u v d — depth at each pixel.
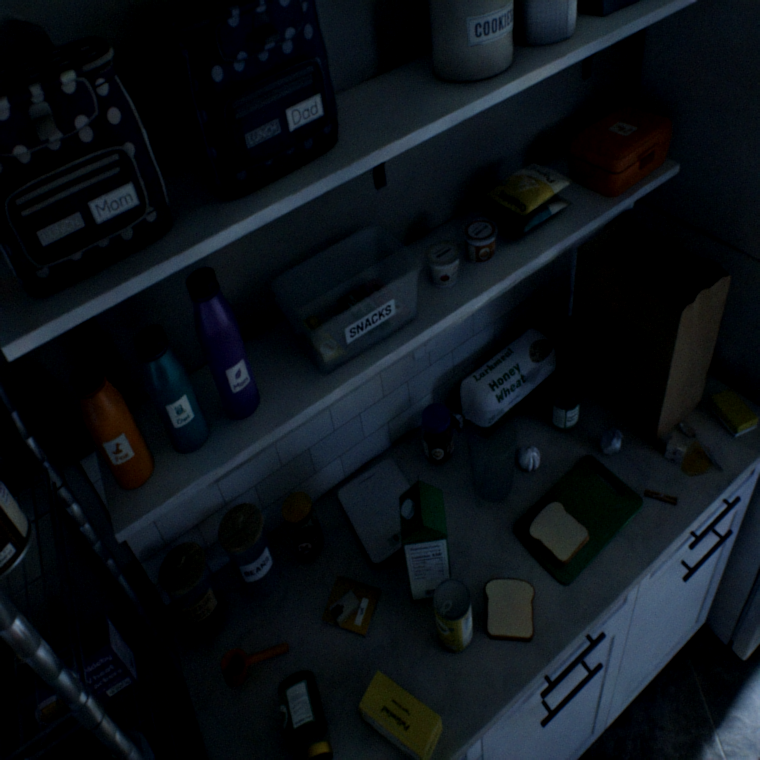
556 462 1.439
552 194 1.229
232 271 1.102
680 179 1.446
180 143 0.952
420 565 1.186
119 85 0.719
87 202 0.732
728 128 1.289
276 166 0.860
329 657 1.218
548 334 1.741
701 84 1.307
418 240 1.312
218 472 0.974
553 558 1.262
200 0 0.780
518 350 1.530
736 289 1.420
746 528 1.669
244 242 1.090
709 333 1.332
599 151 1.267
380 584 1.307
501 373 1.491
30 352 0.960
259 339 1.175
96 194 0.733
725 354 1.518
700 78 1.304
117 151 0.726
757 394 1.475
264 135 0.817
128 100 0.730
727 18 1.203
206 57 0.743
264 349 1.151
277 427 1.006
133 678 1.158
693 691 1.895
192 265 1.053
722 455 1.368
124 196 0.752
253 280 1.135
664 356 1.285
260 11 0.744
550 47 1.042
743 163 1.288
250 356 1.145
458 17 0.940
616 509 1.314
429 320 1.123
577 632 1.163
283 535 1.436
